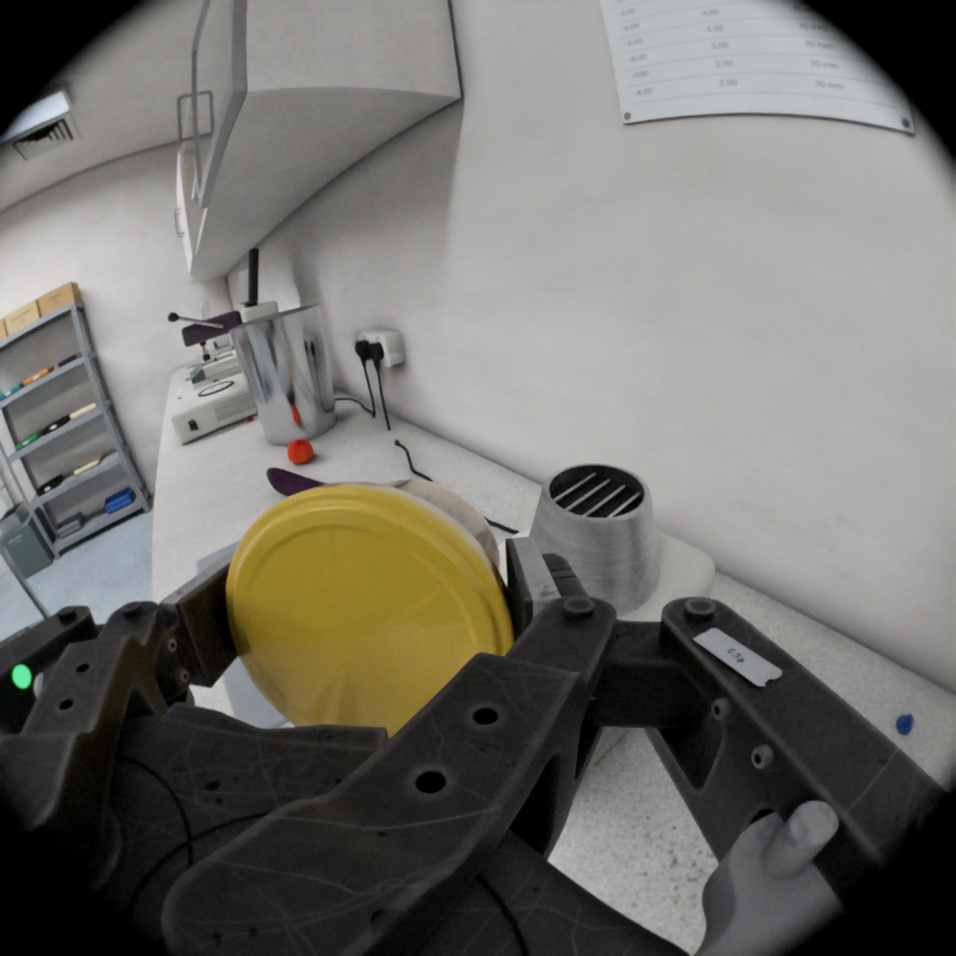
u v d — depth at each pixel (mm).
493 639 75
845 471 278
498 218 496
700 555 267
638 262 377
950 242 114
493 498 631
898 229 153
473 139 454
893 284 180
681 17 173
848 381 250
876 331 211
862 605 286
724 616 51
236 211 811
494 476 688
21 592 1676
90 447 2296
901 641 243
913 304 171
